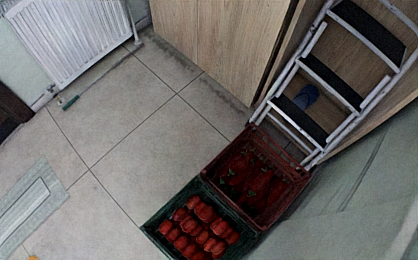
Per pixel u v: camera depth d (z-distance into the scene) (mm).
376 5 708
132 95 1366
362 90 1051
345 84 856
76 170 1203
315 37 813
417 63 595
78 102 1348
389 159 500
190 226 998
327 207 663
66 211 1121
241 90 1198
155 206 1150
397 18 668
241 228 1114
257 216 1138
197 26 1080
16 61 990
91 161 1223
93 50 1223
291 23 710
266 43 837
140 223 1118
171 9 1126
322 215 615
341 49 998
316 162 1046
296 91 1292
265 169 1139
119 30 1262
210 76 1416
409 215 179
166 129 1295
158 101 1353
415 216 169
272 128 1305
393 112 608
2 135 1198
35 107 1289
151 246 1078
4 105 1072
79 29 1044
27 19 788
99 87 1384
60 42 1015
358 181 595
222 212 1142
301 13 661
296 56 899
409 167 380
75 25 1014
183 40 1268
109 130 1288
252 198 1059
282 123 1221
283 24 729
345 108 1227
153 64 1443
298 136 1197
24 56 1013
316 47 1112
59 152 1236
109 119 1311
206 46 1148
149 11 1489
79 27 1036
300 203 976
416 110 509
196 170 1219
